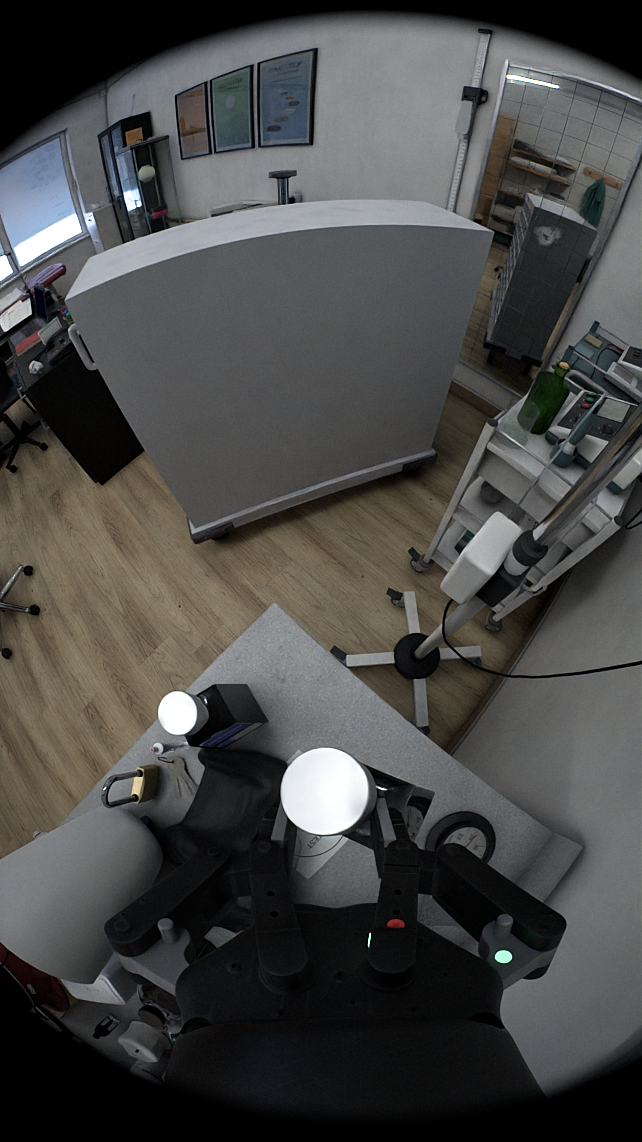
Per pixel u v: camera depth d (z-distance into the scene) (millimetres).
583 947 204
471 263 766
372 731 443
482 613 1479
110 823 280
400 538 1595
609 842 314
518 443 734
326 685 463
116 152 1148
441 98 639
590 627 896
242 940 61
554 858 343
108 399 1324
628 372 944
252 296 658
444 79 534
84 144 1130
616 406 767
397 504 1668
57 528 1480
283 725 436
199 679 449
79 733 1111
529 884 336
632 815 317
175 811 371
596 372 965
